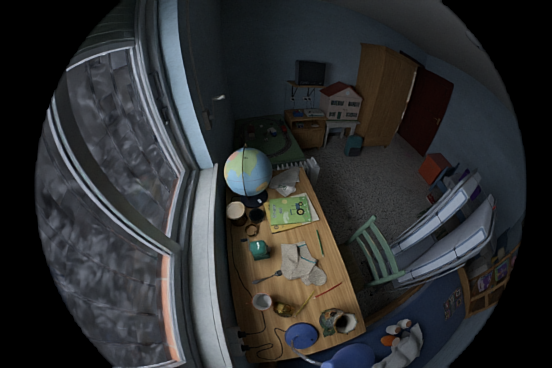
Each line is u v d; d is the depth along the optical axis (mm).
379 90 1622
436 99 1646
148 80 318
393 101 1773
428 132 2192
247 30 1190
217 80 1056
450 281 573
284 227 788
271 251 717
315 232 782
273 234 778
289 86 1961
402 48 1356
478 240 213
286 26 1222
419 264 646
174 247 421
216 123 989
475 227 272
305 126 2169
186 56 394
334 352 492
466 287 395
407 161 2399
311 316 500
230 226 805
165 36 249
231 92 1845
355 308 501
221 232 745
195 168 750
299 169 1096
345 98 1898
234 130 1956
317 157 2364
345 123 2161
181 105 513
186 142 648
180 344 203
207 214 614
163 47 284
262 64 1628
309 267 643
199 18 393
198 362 194
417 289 746
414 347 268
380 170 2190
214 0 514
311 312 513
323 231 784
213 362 219
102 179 162
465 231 383
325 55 1621
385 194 1862
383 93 1668
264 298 556
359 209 1720
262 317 501
